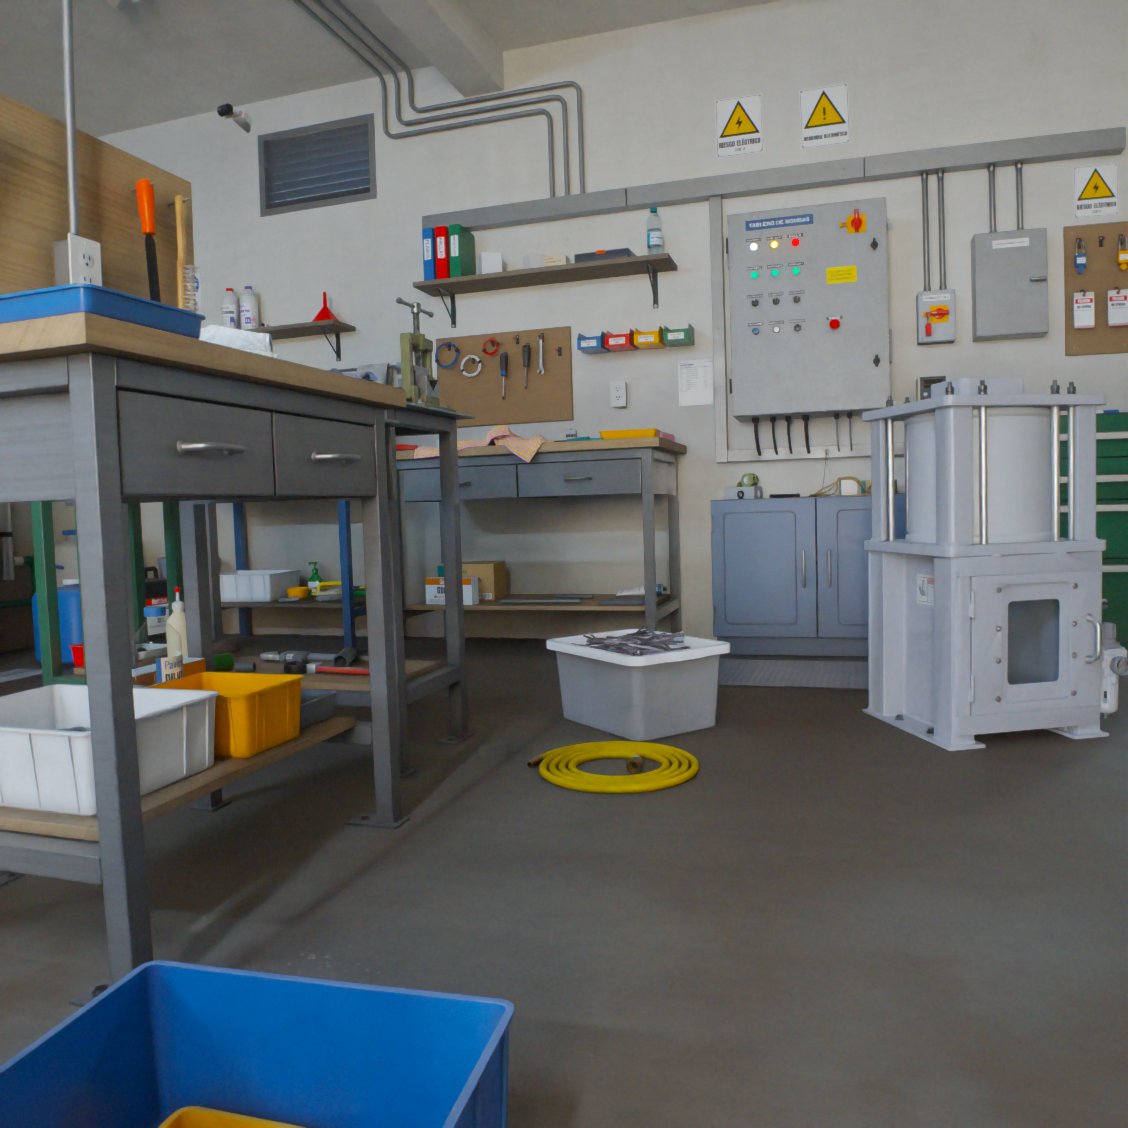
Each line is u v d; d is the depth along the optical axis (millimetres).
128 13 3608
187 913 1388
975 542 2201
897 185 3618
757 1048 998
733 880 1456
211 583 2637
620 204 3883
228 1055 871
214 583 2647
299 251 4460
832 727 2414
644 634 2562
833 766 2060
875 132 3629
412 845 1657
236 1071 870
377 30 3847
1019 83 3456
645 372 3982
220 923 1351
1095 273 3409
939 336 3532
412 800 1917
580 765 2141
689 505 3964
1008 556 2143
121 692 1094
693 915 1336
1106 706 2240
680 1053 995
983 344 3564
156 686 1560
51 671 2413
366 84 4291
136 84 4223
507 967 1200
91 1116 796
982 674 2151
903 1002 1077
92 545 1071
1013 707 2169
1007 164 3470
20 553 4378
